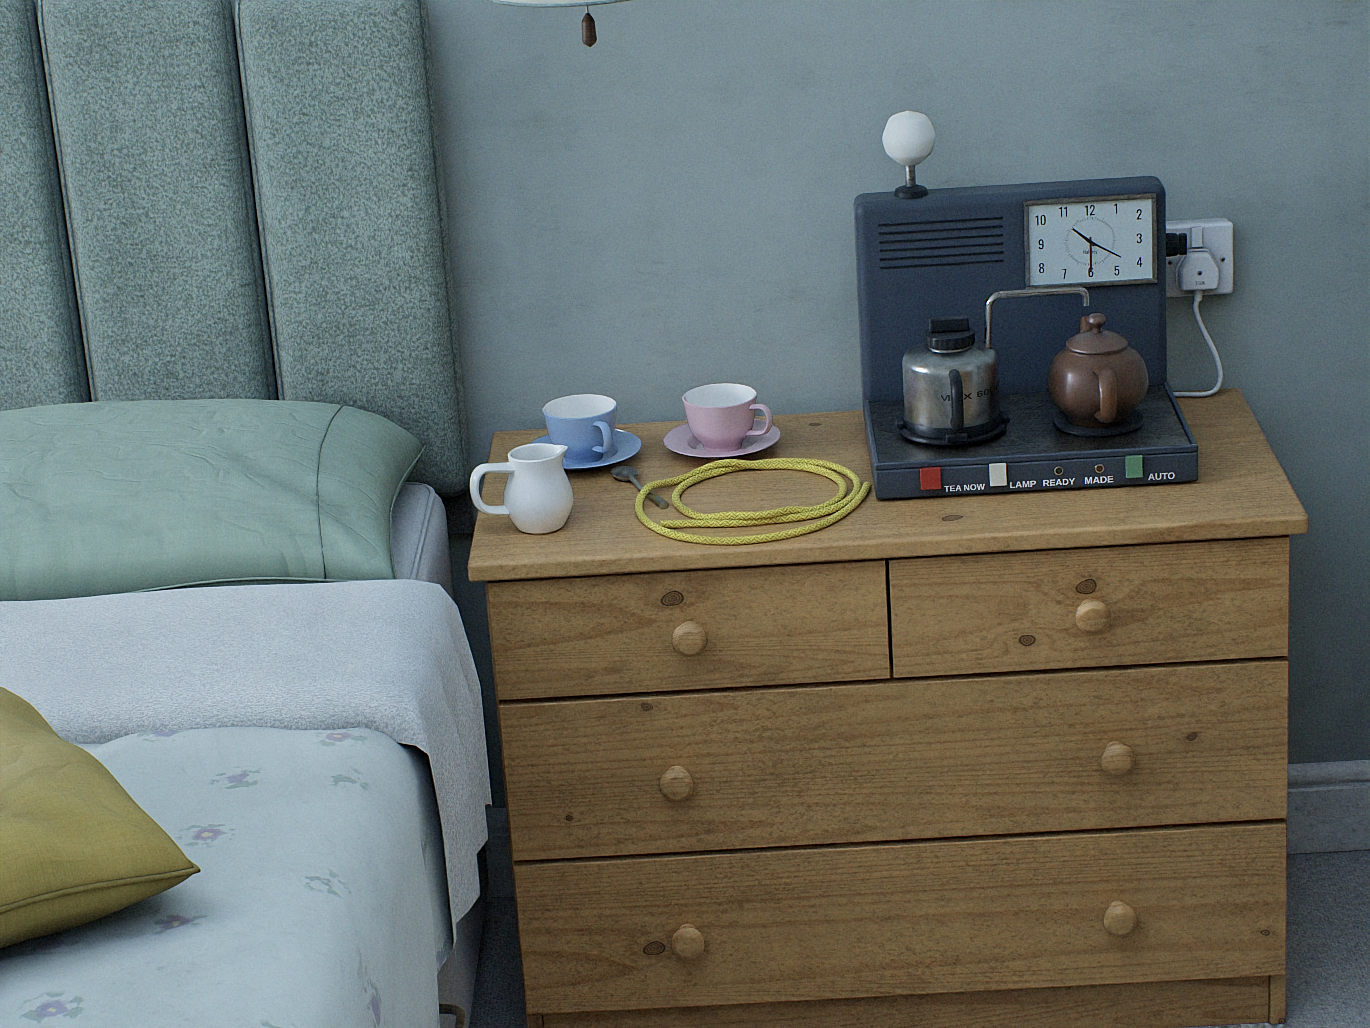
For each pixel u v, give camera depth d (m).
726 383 3.445
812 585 3.169
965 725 3.227
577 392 3.557
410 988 2.526
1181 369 3.543
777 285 3.508
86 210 3.405
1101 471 3.225
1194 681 3.207
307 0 3.324
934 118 3.436
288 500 3.076
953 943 3.322
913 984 3.341
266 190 3.401
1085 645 3.192
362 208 3.408
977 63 3.413
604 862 3.288
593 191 3.469
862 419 3.503
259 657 2.807
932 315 3.392
